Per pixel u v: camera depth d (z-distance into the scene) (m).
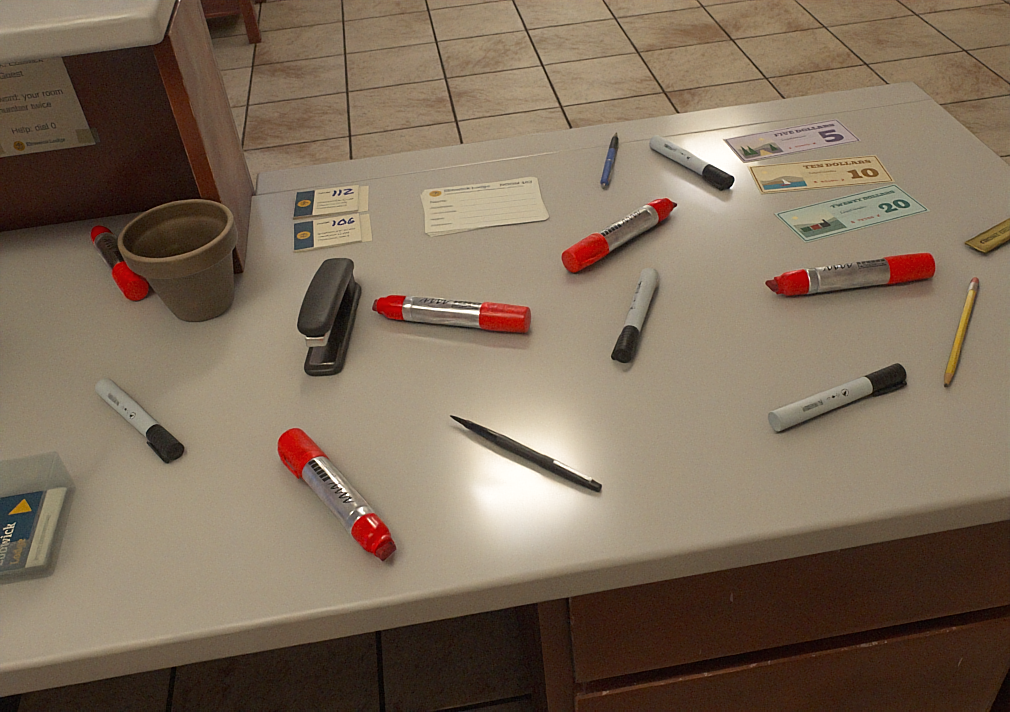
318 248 1.106
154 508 0.814
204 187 1.007
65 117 1.118
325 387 0.919
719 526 0.755
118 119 1.130
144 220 1.000
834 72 3.091
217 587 0.746
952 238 1.030
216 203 1.003
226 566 0.761
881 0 3.521
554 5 3.726
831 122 1.247
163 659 0.726
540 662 1.031
